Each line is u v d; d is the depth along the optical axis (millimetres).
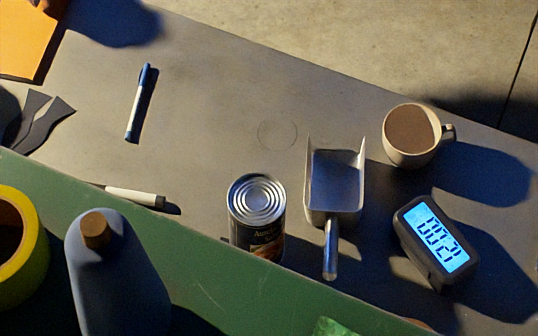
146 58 1573
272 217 1261
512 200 1398
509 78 2589
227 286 875
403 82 2598
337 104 1505
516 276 1332
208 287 876
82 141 1490
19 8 1629
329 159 1449
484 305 1312
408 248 1330
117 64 1569
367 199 1410
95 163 1467
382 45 2670
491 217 1384
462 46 2656
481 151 1446
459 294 1322
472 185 1415
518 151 1443
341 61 2647
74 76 1560
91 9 1636
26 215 869
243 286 875
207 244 900
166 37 1595
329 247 1312
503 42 2657
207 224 1400
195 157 1464
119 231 737
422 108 1420
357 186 1421
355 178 1429
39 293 880
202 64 1561
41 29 1601
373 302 1322
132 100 1528
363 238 1376
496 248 1357
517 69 2608
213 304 866
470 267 1295
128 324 784
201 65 1560
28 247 851
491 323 1297
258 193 1285
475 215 1387
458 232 1321
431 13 2725
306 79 1534
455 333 1292
